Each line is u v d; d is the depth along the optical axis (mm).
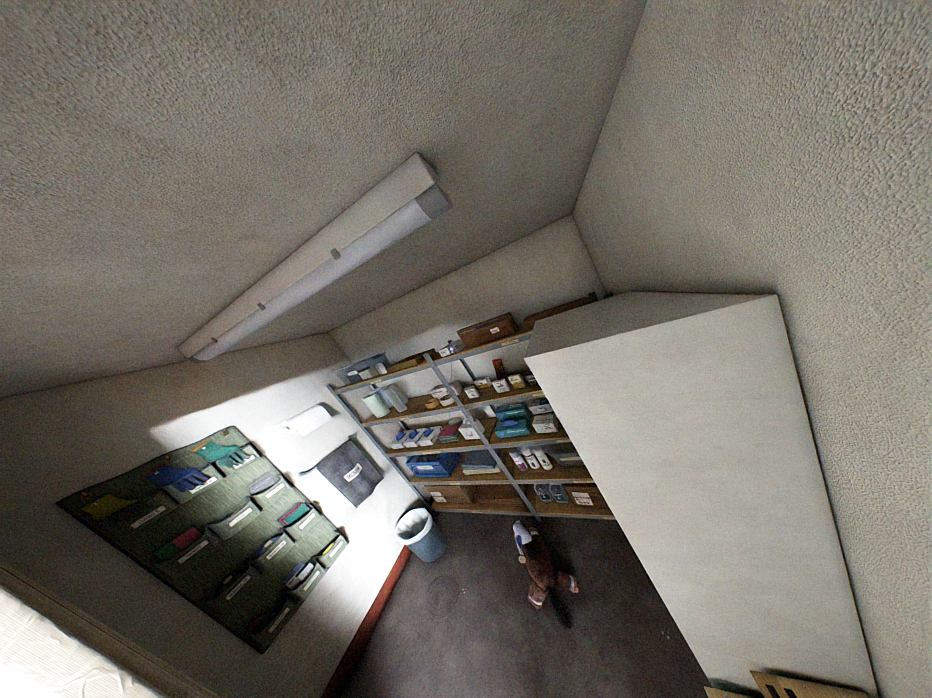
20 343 544
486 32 275
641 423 459
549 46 318
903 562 340
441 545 1726
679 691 864
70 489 850
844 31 174
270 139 304
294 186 391
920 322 208
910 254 195
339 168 388
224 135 280
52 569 772
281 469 1379
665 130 373
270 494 1229
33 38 173
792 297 308
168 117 245
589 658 1013
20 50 176
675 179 403
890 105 170
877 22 160
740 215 322
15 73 185
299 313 1148
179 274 508
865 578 431
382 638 1353
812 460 395
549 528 1621
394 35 247
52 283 405
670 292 582
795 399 365
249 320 762
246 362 1457
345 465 1602
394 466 1954
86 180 274
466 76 316
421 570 1660
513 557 1523
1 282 366
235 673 971
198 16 190
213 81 231
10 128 213
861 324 251
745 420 400
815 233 250
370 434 1892
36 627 443
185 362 1234
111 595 832
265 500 1211
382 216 479
